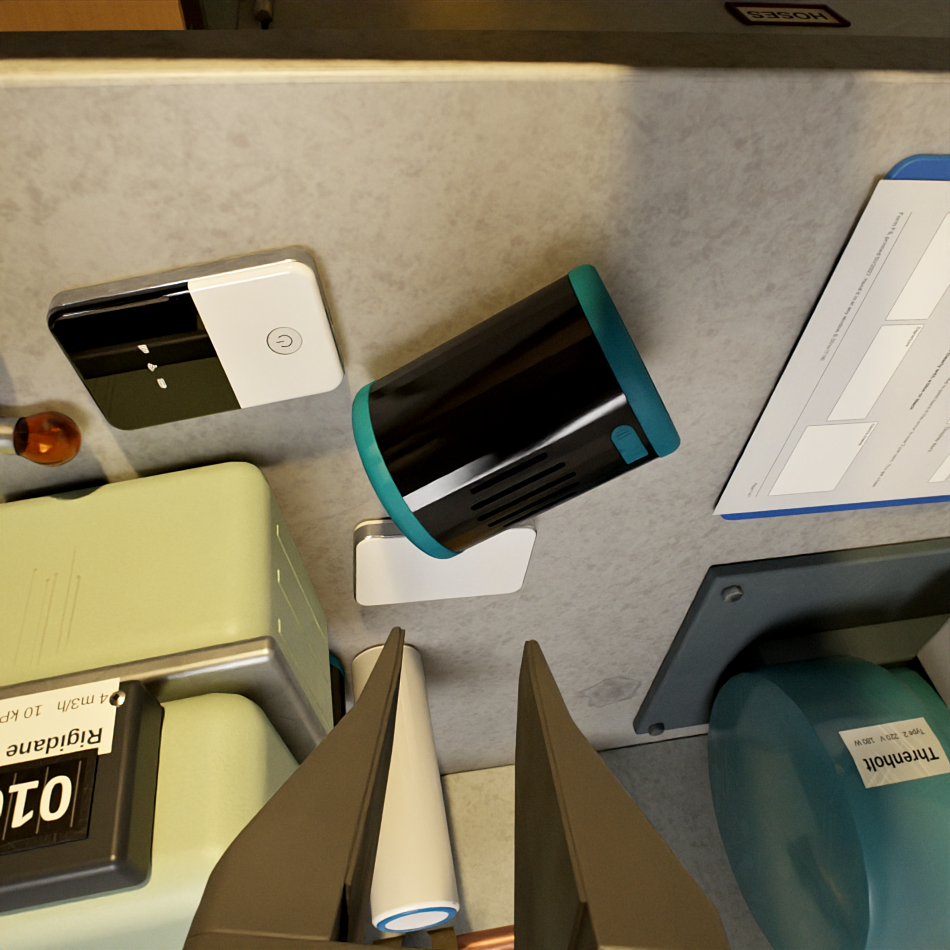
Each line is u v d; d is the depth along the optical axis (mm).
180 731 274
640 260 323
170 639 298
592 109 272
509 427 281
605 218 306
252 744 277
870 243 332
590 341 272
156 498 343
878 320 367
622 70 266
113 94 241
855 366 388
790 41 295
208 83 244
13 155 249
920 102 292
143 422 322
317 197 278
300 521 408
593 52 273
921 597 582
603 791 140
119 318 284
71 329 283
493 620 517
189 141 256
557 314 281
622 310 342
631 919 116
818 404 405
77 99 240
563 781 141
